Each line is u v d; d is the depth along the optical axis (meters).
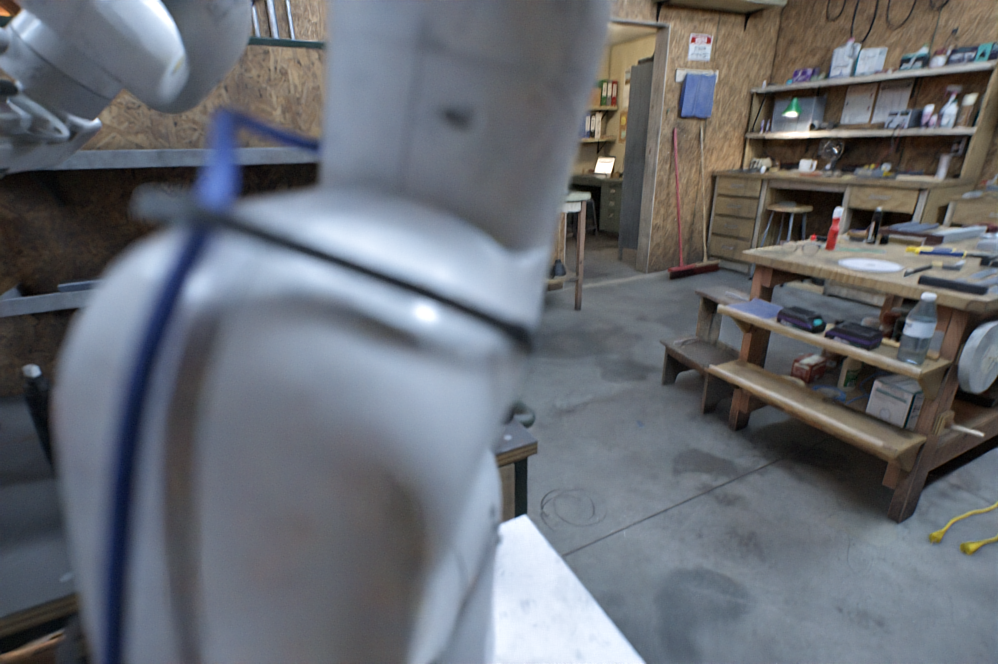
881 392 1.777
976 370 1.419
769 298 2.029
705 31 4.182
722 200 4.656
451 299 0.094
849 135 3.948
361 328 0.088
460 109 0.132
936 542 1.612
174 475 0.090
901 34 3.771
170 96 0.381
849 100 4.136
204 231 0.081
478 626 0.245
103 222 0.804
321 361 0.084
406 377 0.090
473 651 0.243
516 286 0.147
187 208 0.078
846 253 1.904
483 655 0.249
